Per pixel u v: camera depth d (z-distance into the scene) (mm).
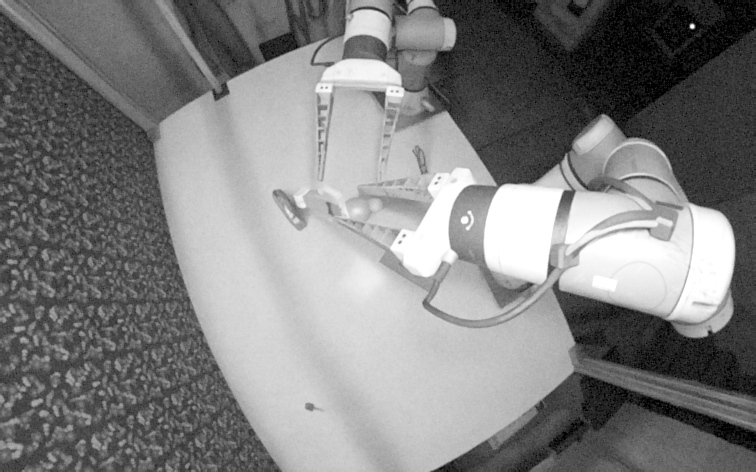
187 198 676
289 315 619
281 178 693
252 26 1215
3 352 124
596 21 1454
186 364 471
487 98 1708
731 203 968
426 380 592
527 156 1615
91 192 380
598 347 980
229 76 1365
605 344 1345
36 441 113
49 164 273
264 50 1266
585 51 1953
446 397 582
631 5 2056
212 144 714
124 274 411
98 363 258
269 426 553
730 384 878
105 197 423
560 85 1793
